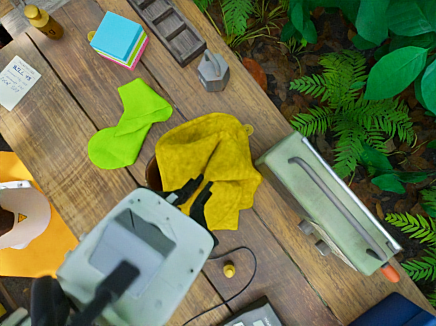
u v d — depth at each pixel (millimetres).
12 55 441
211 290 416
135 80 432
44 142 432
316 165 299
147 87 423
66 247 561
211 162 303
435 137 1211
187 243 195
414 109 1219
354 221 257
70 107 435
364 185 1198
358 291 415
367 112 1064
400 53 538
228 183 322
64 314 119
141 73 438
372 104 1069
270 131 431
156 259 104
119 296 92
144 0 421
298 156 300
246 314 394
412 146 1203
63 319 116
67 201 426
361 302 414
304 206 306
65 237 563
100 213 425
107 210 425
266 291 416
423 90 517
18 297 1177
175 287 169
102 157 428
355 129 1014
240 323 392
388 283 416
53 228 564
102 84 437
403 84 543
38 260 560
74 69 439
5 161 573
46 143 432
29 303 1176
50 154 431
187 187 261
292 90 1230
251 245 420
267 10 1254
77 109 435
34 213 527
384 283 416
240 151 335
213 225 392
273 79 1233
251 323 393
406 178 1053
